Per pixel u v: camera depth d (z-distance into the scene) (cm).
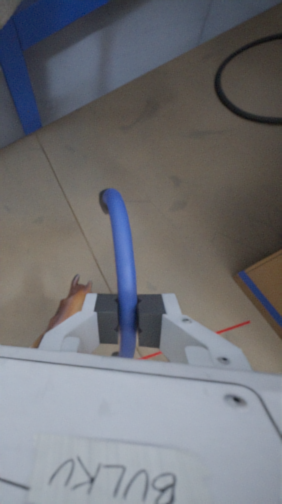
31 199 41.3
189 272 30.8
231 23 45.7
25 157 44.6
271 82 35.6
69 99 48.8
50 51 40.4
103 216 36.5
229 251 30.2
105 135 41.1
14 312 35.7
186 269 31.0
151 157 37.3
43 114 49.9
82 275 34.6
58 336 7.9
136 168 37.5
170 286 30.9
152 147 37.8
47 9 31.7
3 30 31.8
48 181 41.4
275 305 24.7
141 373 5.1
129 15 39.4
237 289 28.7
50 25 33.3
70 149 42.2
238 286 28.8
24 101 40.9
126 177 37.5
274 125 33.5
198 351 6.2
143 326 8.6
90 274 34.3
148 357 29.1
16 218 40.9
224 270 29.7
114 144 40.0
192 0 40.4
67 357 6.0
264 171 32.0
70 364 5.7
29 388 5.3
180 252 31.8
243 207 31.4
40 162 43.2
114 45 42.7
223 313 28.4
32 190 41.8
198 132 36.4
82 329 8.5
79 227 37.2
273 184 31.2
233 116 35.7
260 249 29.3
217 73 37.9
